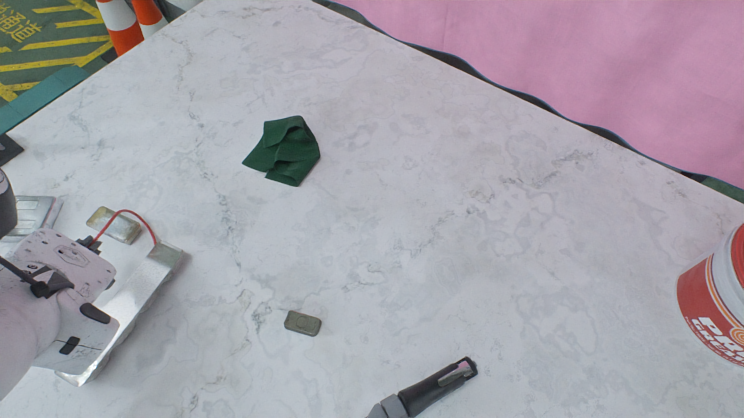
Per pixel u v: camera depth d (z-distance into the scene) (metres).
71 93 0.900
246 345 0.640
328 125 0.854
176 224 0.743
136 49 0.968
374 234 0.733
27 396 0.604
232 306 0.670
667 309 0.666
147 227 0.722
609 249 0.718
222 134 0.843
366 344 0.641
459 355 0.633
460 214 0.752
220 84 0.912
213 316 0.662
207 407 0.598
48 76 2.193
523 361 0.628
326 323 0.657
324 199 0.768
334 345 0.640
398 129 0.849
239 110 0.875
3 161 0.802
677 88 0.702
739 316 0.559
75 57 2.262
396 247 0.720
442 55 1.084
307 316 0.650
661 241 0.725
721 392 0.606
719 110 0.679
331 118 0.863
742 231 0.571
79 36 2.348
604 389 0.609
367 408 0.597
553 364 0.626
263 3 1.050
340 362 0.628
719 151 0.734
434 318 0.660
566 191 0.775
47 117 0.867
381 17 0.969
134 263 0.707
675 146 0.766
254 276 0.695
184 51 0.964
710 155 0.747
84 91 0.903
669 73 0.699
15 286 0.382
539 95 0.879
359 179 0.789
